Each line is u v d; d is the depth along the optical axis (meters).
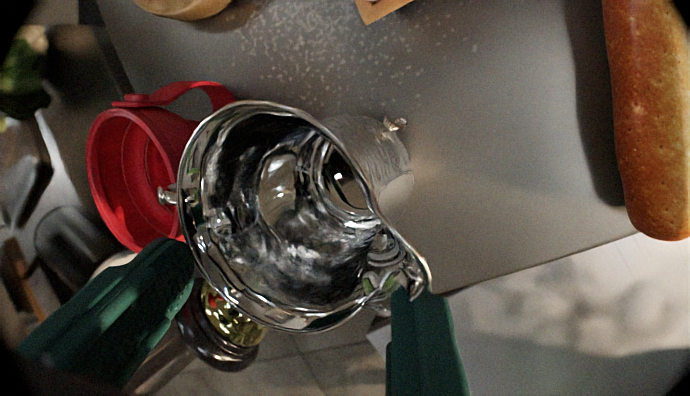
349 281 0.128
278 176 0.177
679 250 0.225
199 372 1.465
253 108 0.106
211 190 0.136
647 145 0.117
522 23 0.158
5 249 1.254
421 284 0.095
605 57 0.148
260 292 0.138
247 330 0.233
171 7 0.203
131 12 0.252
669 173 0.113
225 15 0.220
